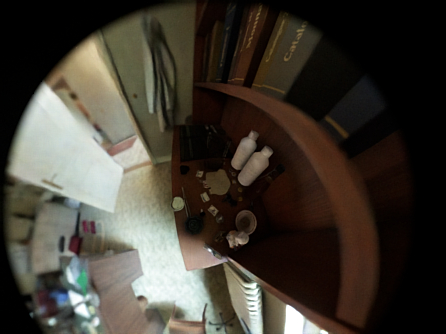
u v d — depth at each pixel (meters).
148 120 0.599
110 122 0.806
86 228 0.565
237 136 0.422
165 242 1.015
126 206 1.045
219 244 0.300
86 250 0.591
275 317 0.230
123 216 0.992
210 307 0.786
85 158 0.346
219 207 0.341
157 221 1.076
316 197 0.133
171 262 0.947
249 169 0.292
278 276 0.086
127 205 1.053
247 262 0.180
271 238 0.287
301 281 0.052
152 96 0.323
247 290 0.366
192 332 0.337
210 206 0.337
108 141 1.460
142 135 0.736
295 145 0.151
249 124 0.293
